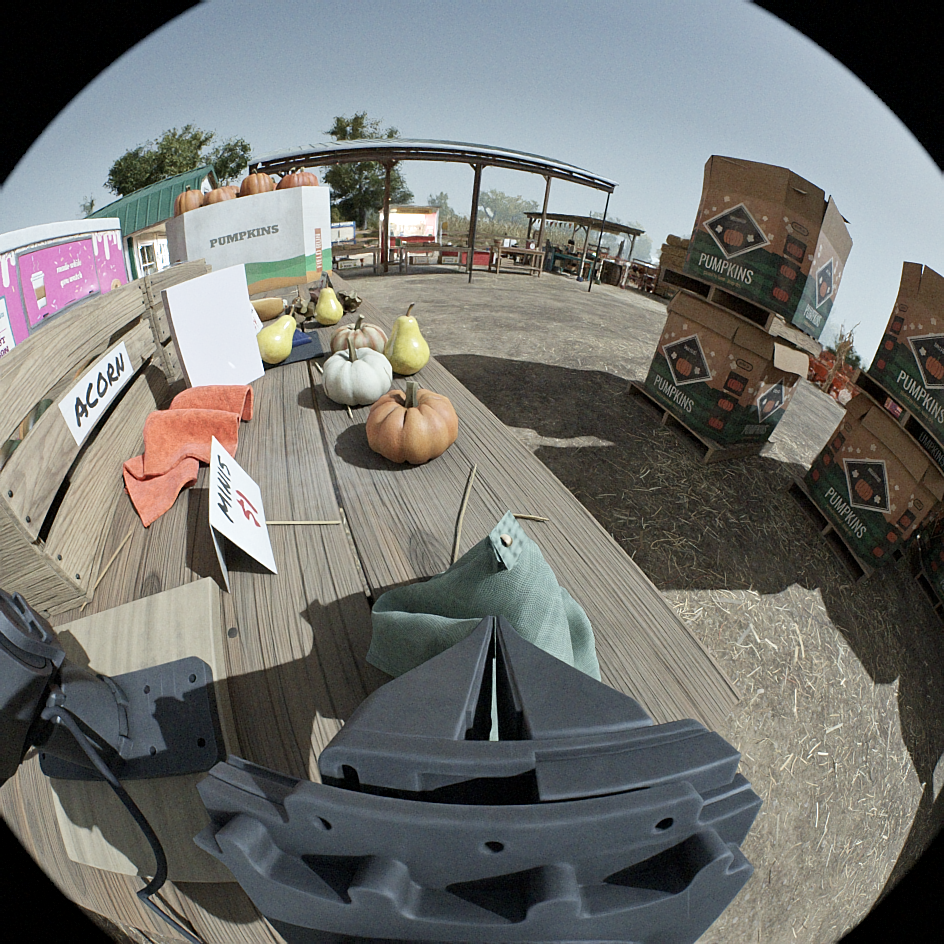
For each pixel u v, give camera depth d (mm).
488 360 2869
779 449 2505
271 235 935
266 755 133
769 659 1027
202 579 189
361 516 271
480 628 100
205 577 207
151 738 98
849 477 1389
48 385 117
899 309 703
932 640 831
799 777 612
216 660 155
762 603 1242
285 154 2854
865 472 1252
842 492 1458
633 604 232
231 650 174
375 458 326
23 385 83
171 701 119
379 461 323
